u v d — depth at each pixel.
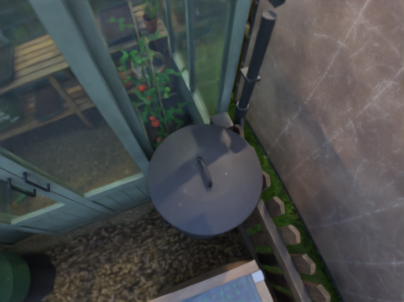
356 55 0.773
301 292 0.835
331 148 1.094
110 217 1.778
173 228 1.741
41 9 0.371
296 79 1.167
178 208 0.736
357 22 0.714
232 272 0.978
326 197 1.257
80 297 1.529
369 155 0.875
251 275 0.958
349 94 0.874
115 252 1.668
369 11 0.652
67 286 1.559
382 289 0.974
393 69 0.654
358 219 1.050
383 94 0.724
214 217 0.723
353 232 1.112
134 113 0.827
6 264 1.153
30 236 1.650
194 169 0.783
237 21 0.633
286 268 0.879
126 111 0.800
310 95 1.109
